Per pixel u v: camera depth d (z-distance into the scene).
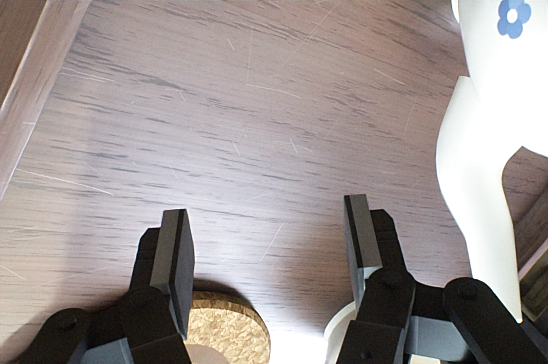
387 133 0.354
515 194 0.478
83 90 0.243
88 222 0.285
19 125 0.213
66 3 0.196
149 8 0.237
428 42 0.326
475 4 0.275
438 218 0.441
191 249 0.225
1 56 0.210
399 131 0.359
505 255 0.288
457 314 0.170
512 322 0.167
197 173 0.300
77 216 0.279
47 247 0.281
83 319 0.179
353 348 0.157
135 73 0.250
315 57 0.293
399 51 0.319
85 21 0.227
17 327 0.302
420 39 0.321
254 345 0.395
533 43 0.250
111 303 0.325
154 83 0.258
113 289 0.319
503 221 0.293
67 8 0.197
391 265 0.194
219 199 0.318
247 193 0.326
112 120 0.258
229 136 0.296
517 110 0.272
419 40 0.321
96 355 0.179
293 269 0.389
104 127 0.258
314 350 0.468
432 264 0.479
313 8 0.275
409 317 0.175
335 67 0.303
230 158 0.305
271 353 0.438
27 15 0.201
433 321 0.177
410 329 0.181
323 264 0.403
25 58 0.200
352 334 0.161
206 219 0.323
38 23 0.196
